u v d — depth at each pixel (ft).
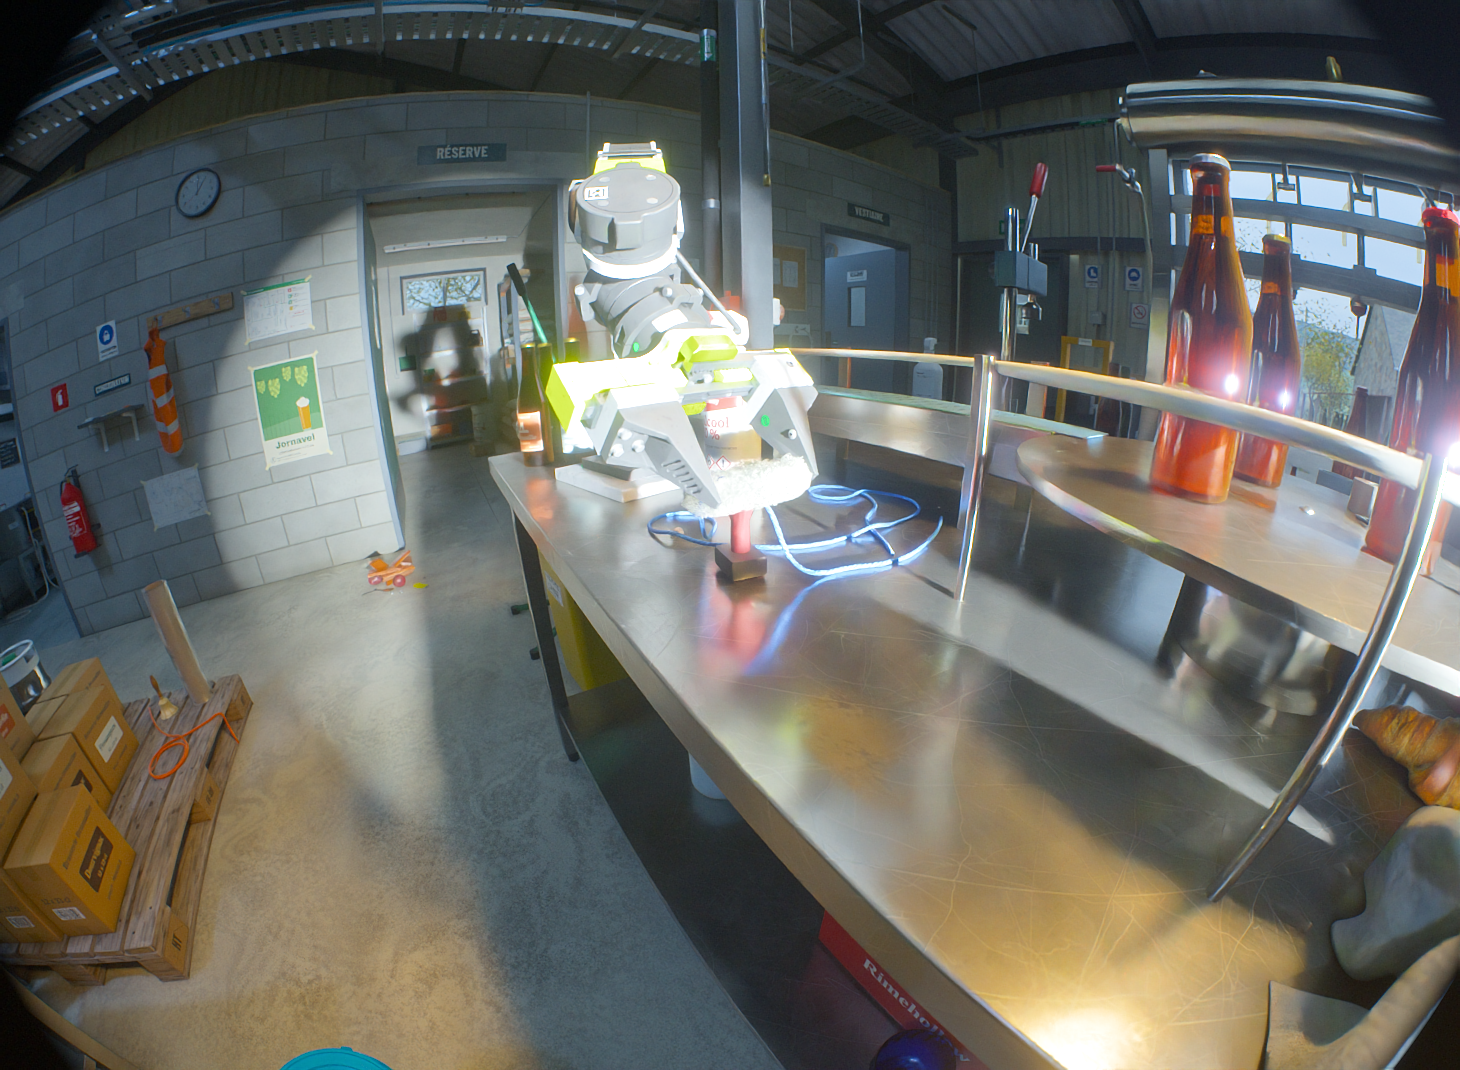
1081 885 0.524
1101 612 1.215
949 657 1.079
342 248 6.779
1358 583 0.421
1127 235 10.115
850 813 0.709
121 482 5.398
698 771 3.196
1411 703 0.564
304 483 7.833
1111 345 7.759
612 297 1.007
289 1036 1.566
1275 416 0.367
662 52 7.682
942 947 0.487
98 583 5.396
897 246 13.814
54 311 3.365
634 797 3.239
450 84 15.582
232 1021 1.455
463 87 15.974
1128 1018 0.329
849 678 1.030
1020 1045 0.353
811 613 1.287
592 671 5.038
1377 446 0.256
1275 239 0.734
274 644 5.885
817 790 0.757
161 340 5.021
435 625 6.611
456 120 6.876
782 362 1.091
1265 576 0.469
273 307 6.420
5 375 4.834
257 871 2.648
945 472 2.676
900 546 1.689
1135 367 11.255
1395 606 0.236
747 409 1.118
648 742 3.755
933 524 1.891
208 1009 1.432
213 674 5.009
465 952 2.536
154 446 5.714
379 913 2.661
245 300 6.038
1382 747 0.487
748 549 1.479
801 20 11.278
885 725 0.891
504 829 3.588
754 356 1.053
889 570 1.514
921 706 0.933
